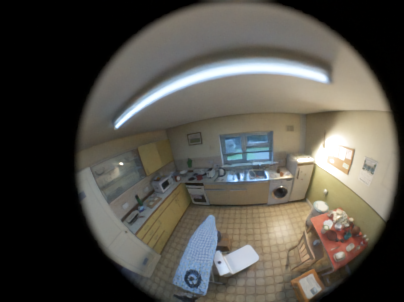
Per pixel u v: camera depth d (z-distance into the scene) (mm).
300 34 87
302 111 1625
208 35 122
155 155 1696
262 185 2095
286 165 2420
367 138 495
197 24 72
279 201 2279
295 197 2145
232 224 1900
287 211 2006
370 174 465
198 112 1288
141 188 1425
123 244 404
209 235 930
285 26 75
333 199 1176
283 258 986
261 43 169
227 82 498
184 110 986
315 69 209
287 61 213
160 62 168
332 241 552
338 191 1079
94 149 426
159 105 577
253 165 2515
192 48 163
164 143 1994
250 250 1030
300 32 79
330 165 1335
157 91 305
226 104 1092
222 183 2120
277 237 1428
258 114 2089
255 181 2043
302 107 1238
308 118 1882
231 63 250
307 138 2088
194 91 543
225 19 71
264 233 1580
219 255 794
